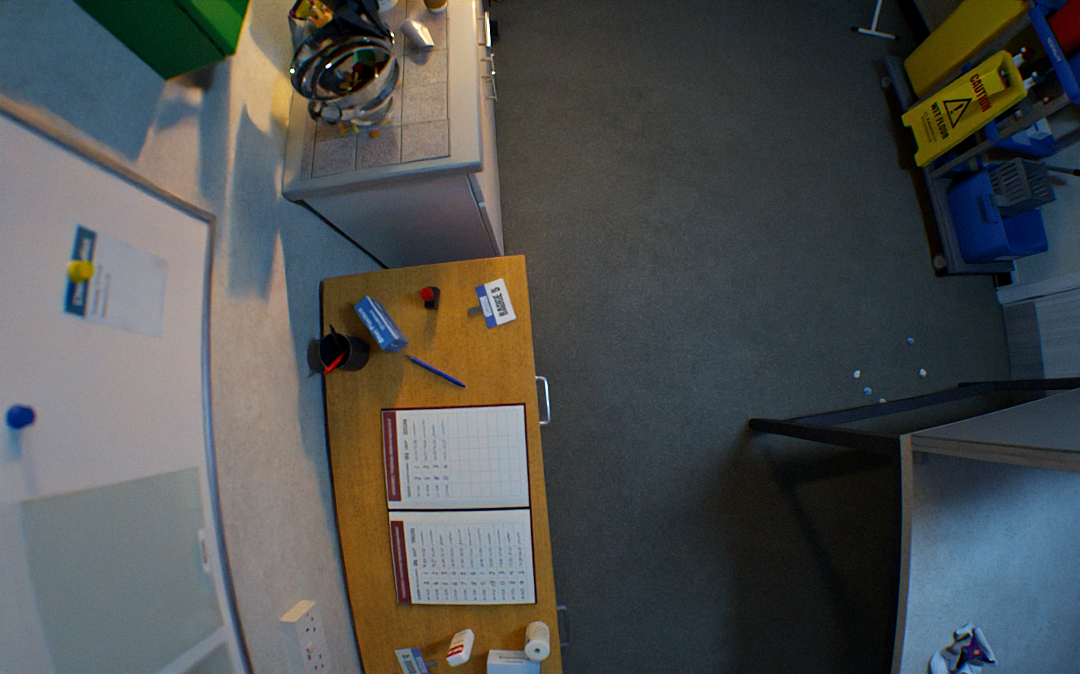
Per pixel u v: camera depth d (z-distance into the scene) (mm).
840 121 1753
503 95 1750
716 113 1746
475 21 802
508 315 886
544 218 1694
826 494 1588
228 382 588
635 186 1708
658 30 1791
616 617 1545
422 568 827
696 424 1618
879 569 1551
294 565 689
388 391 874
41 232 273
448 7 799
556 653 820
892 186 1722
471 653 820
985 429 650
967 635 703
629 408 1624
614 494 1593
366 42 690
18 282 250
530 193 1704
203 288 528
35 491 250
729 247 1685
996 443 547
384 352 881
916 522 751
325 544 816
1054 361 1366
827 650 1517
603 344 1647
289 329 786
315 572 755
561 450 1609
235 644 475
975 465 761
